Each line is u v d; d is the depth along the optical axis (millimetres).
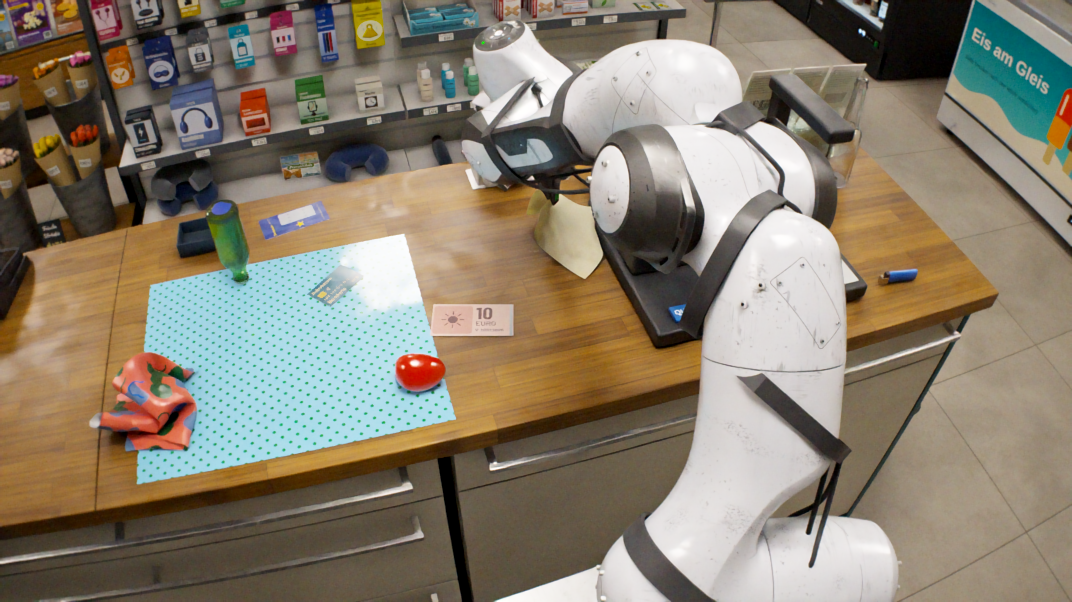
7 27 3063
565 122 740
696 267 566
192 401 1002
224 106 2540
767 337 502
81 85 2341
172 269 1239
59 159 2277
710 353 538
